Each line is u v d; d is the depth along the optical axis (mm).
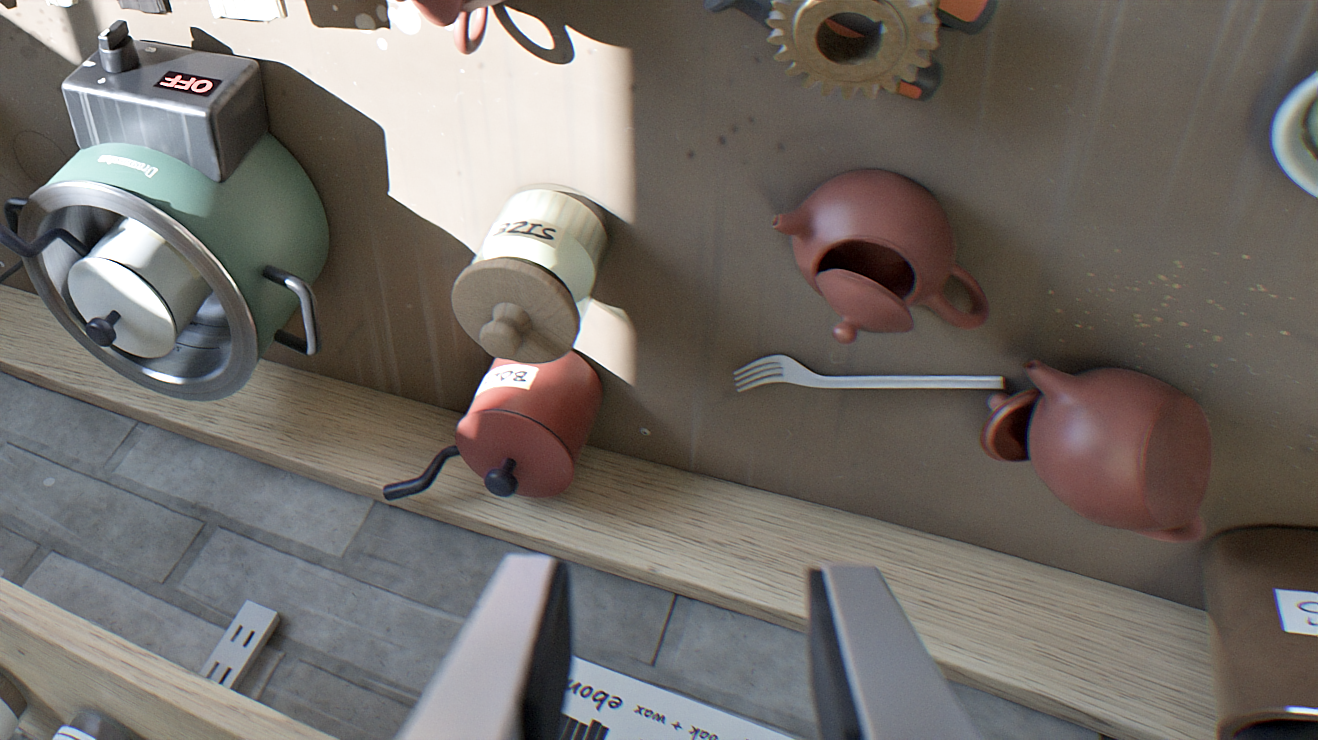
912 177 513
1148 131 433
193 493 869
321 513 815
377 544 776
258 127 750
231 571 795
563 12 591
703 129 575
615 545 689
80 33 847
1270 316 444
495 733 98
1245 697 450
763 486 683
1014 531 582
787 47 481
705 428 688
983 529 594
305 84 739
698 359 662
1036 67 448
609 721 611
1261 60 397
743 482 692
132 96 734
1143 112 431
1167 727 502
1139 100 429
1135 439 452
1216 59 405
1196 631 531
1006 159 478
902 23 439
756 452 672
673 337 665
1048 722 534
